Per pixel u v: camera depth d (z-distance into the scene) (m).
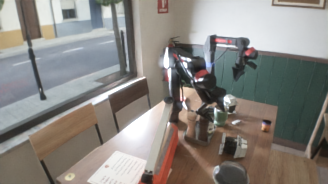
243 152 0.849
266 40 1.758
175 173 0.809
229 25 1.897
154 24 1.889
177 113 1.148
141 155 0.917
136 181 0.776
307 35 1.551
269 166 1.181
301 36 1.581
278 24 1.653
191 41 2.182
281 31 1.659
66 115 1.196
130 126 1.145
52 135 1.114
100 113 1.520
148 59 1.923
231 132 1.057
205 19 2.007
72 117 1.231
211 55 1.385
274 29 1.686
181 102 1.103
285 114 1.880
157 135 0.757
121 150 0.953
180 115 1.242
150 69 1.989
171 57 1.017
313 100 1.689
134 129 1.115
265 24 1.714
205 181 0.764
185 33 2.187
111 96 1.470
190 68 0.798
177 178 0.785
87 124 1.325
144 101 2.014
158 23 1.943
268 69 1.830
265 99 1.946
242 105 1.336
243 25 1.825
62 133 1.173
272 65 1.797
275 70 1.797
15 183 1.032
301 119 1.806
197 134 1.046
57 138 1.142
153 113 1.276
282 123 1.927
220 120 1.084
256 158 0.864
